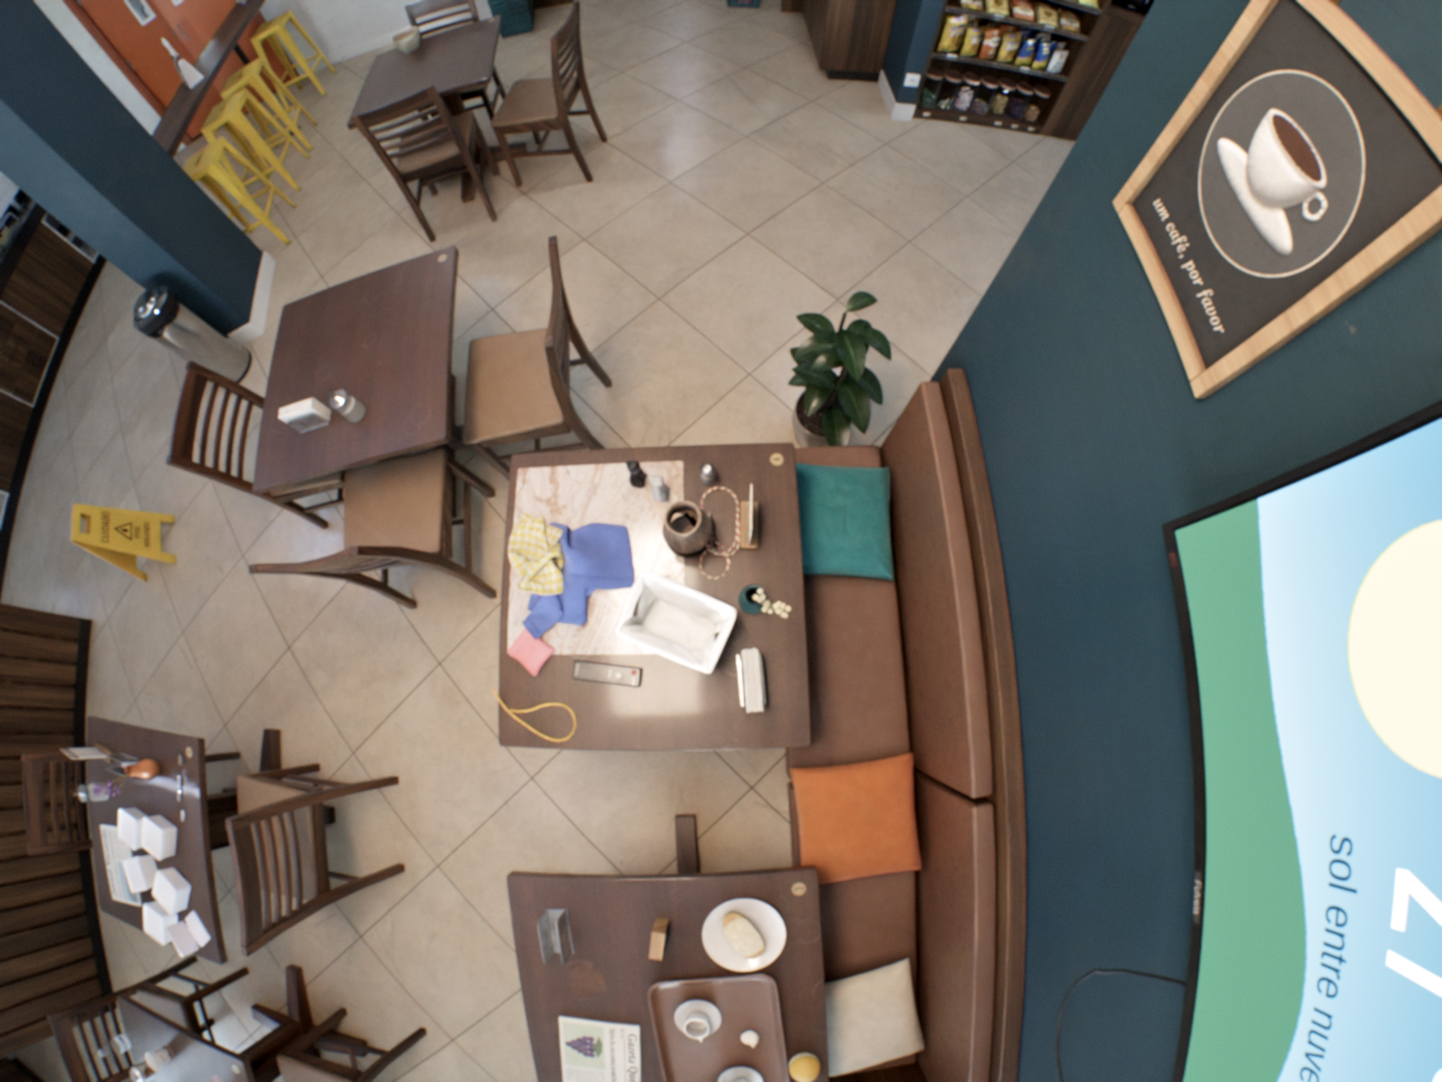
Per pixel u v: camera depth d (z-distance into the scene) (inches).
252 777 56.42
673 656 45.19
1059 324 34.32
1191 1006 15.65
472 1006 63.29
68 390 95.58
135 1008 34.22
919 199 104.11
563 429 71.26
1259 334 17.16
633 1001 41.44
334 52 126.47
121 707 73.30
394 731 75.43
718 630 47.79
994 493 47.25
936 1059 42.73
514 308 95.91
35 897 44.90
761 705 45.79
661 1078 38.88
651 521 54.11
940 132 111.31
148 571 81.50
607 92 115.08
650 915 44.06
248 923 36.96
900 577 63.78
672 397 90.53
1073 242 30.90
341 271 100.35
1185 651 20.91
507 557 53.20
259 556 82.79
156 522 79.82
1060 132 110.90
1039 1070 29.99
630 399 90.45
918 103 110.16
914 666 59.07
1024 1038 33.58
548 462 55.92
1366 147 9.81
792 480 55.41
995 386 45.36
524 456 56.11
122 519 71.82
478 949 66.30
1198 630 20.07
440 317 61.24
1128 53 20.67
